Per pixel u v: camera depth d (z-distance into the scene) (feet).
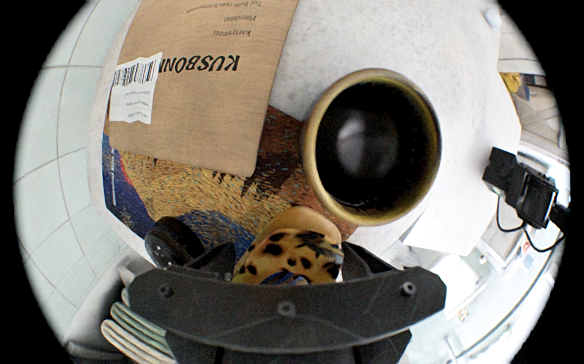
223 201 0.348
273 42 0.210
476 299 1.874
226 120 0.267
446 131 0.272
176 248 0.304
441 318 2.560
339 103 0.225
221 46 0.208
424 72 0.222
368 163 0.277
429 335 2.479
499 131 0.465
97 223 0.510
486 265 2.151
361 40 0.211
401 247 4.071
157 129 0.266
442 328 2.279
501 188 0.439
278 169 0.318
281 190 0.336
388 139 0.248
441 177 0.320
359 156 0.281
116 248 0.774
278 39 0.208
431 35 0.173
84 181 0.349
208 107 0.255
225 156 0.294
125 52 0.168
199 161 0.297
